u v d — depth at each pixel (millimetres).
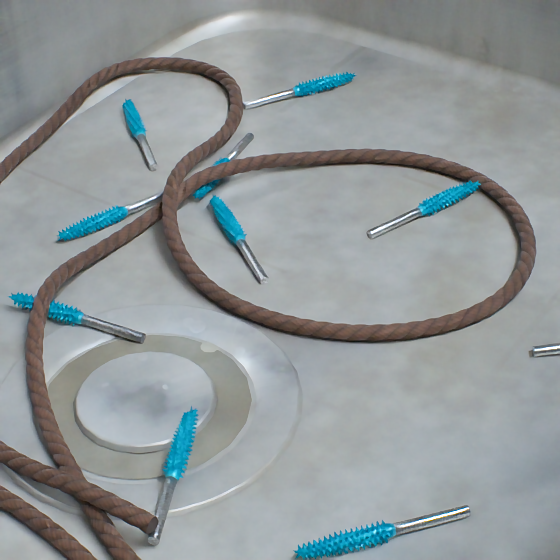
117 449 373
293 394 389
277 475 365
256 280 435
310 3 572
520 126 506
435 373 396
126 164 493
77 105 520
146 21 549
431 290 428
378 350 405
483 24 527
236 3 577
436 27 541
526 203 465
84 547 341
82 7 515
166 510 350
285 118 515
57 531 344
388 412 384
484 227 454
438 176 480
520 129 504
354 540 341
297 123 512
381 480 363
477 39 532
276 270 439
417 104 521
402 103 521
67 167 492
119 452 374
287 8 578
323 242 450
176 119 517
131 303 427
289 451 373
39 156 499
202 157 481
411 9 544
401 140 500
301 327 409
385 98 525
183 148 500
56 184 484
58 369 403
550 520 349
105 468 369
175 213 448
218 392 392
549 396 387
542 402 385
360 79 538
